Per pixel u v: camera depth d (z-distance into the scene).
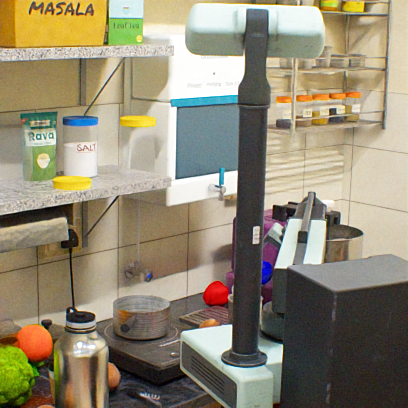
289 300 1.657
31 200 2.162
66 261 2.605
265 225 2.862
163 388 2.255
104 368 2.009
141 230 2.800
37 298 2.549
